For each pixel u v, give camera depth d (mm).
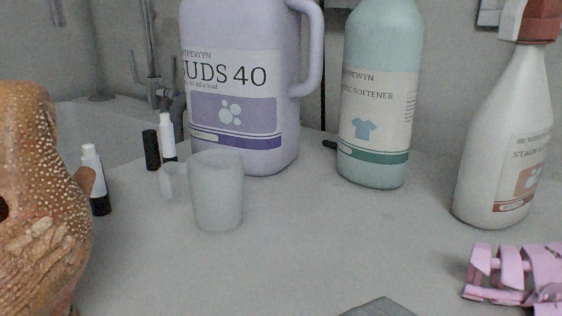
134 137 931
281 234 381
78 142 1077
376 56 405
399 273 330
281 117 473
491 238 375
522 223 398
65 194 245
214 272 332
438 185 472
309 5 426
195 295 308
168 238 376
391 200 440
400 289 313
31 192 229
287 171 509
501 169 357
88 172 319
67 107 1045
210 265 340
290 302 300
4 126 225
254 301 301
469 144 372
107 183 481
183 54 475
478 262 282
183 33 462
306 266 338
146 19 861
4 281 208
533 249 286
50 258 230
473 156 370
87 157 388
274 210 422
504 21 317
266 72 438
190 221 403
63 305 258
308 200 441
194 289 314
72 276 246
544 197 445
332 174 500
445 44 598
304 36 727
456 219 404
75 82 1083
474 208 381
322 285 317
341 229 389
